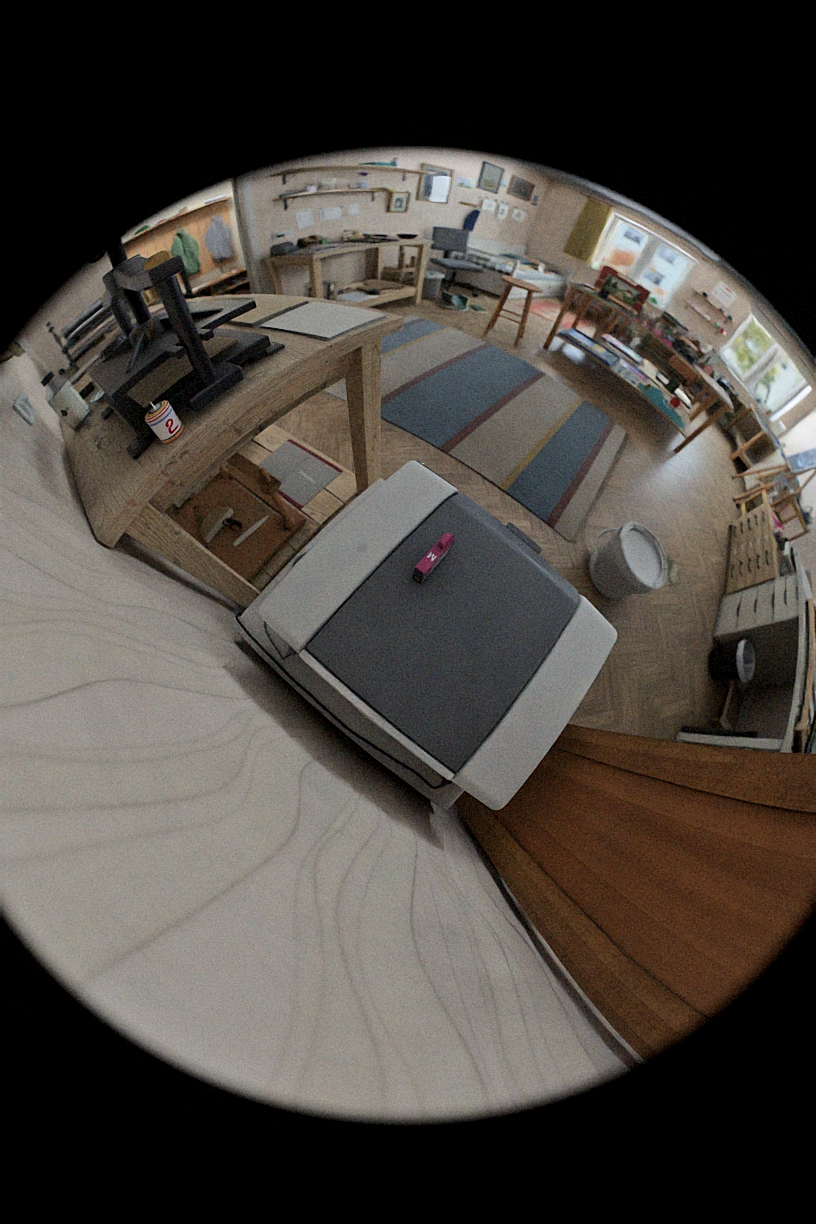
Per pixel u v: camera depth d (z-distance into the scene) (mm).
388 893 188
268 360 318
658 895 136
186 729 194
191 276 906
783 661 799
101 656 153
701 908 85
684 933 78
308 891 138
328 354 348
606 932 146
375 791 416
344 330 332
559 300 2056
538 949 186
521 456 1316
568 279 1709
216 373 262
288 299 353
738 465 1787
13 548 85
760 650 953
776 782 95
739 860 86
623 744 345
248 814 169
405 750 518
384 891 188
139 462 276
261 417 401
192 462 356
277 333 335
